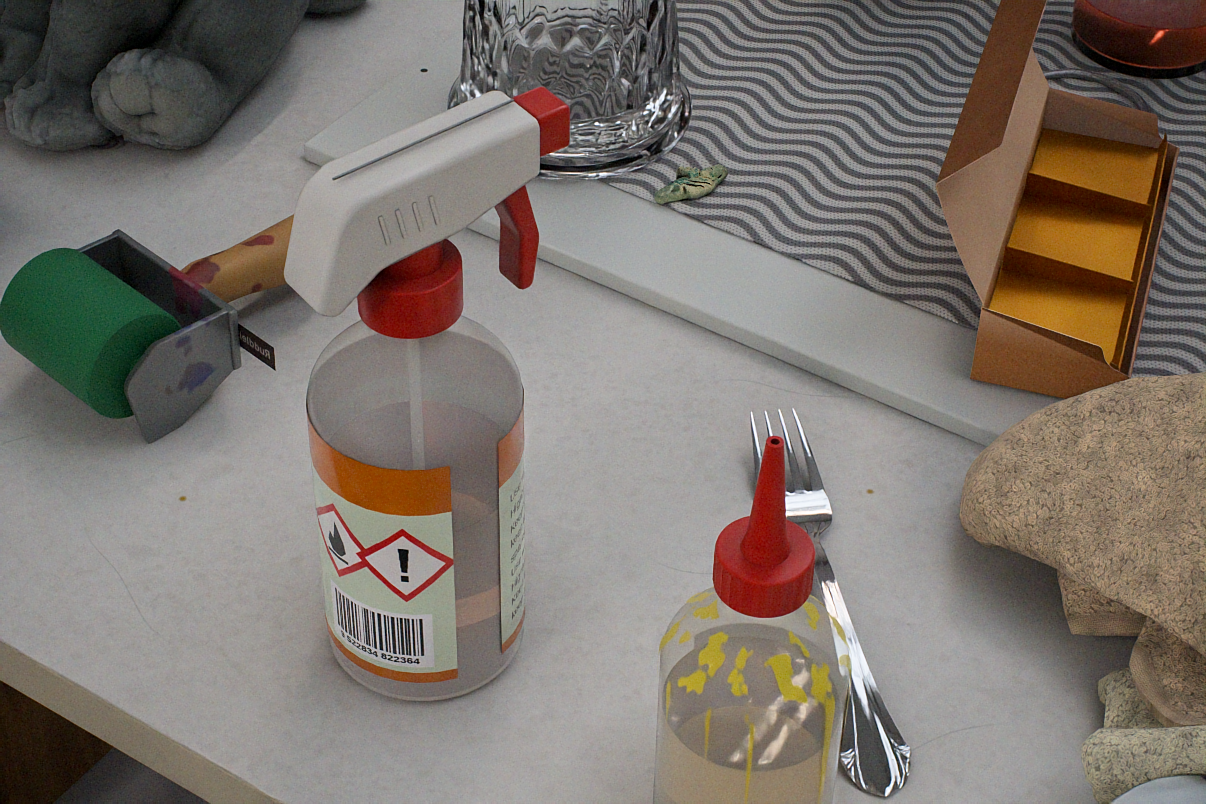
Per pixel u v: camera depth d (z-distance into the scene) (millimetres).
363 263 676
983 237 905
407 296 693
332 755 774
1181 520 778
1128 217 975
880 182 1020
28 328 880
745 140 1044
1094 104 1012
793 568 662
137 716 786
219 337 894
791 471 879
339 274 673
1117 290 933
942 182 870
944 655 814
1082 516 810
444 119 690
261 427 903
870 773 767
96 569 840
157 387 880
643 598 834
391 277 697
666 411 914
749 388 926
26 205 1015
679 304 955
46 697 818
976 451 899
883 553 854
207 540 853
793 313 949
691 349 945
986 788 768
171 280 912
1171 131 1056
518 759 774
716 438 902
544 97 703
